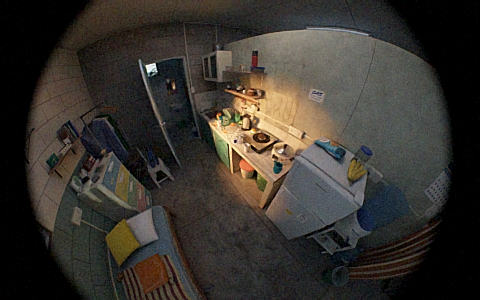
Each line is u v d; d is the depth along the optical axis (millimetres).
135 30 798
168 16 865
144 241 707
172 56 1443
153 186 1773
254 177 1922
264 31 1914
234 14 1143
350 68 488
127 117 1533
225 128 1742
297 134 1132
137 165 1857
